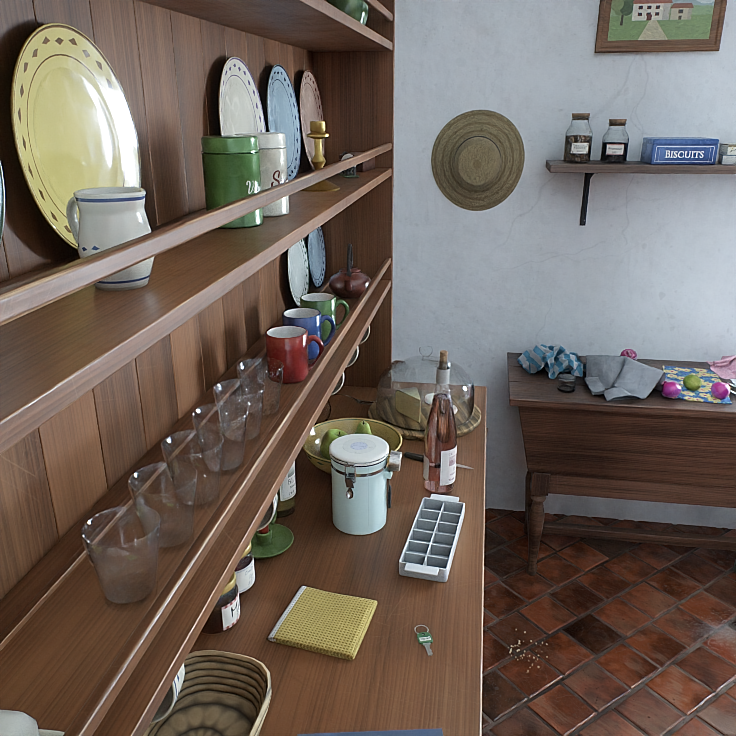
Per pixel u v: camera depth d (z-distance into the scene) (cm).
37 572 80.7
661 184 266.0
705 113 255.2
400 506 160.6
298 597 129.7
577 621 255.1
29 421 43.6
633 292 281.7
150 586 78.2
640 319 285.0
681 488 255.9
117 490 97.8
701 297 278.0
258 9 107.9
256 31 140.0
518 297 290.0
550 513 322.6
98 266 50.5
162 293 68.6
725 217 266.3
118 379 98.7
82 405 90.0
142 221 68.9
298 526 153.2
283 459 106.1
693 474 251.2
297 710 106.6
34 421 44.1
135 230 68.0
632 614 258.5
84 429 90.8
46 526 83.7
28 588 78.0
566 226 277.0
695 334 283.4
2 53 71.8
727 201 264.3
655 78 253.9
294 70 178.1
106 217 66.5
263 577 136.7
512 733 209.7
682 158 244.9
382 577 136.5
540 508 268.2
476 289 291.7
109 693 55.5
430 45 262.4
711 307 278.7
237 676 107.3
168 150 110.3
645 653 240.0
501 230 281.7
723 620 255.1
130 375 102.1
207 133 125.2
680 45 247.4
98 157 87.7
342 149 202.9
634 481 257.9
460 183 275.7
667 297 280.2
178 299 66.5
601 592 270.1
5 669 66.8
